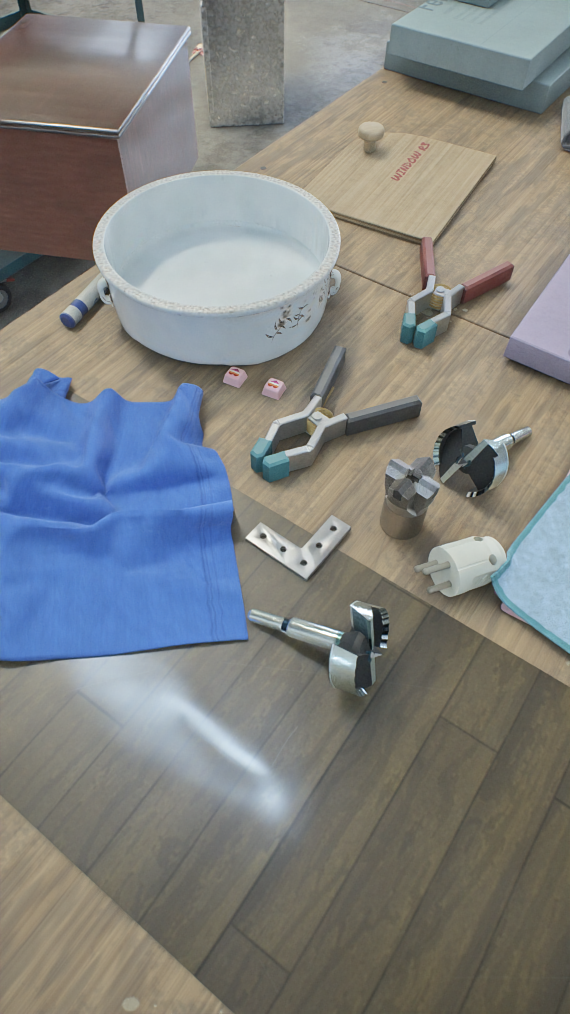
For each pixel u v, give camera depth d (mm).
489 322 674
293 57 3174
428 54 931
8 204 1420
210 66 2583
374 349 651
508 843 396
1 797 412
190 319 582
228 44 2530
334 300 695
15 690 450
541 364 617
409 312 649
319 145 884
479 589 497
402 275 720
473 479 534
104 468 552
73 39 1480
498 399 611
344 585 497
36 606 475
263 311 577
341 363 624
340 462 568
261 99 2703
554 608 477
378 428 590
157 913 375
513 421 595
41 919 375
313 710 442
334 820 403
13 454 541
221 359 620
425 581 500
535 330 620
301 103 2896
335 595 492
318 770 420
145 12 3502
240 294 676
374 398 612
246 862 390
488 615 484
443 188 804
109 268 602
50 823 402
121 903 378
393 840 396
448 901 378
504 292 703
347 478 558
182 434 562
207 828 400
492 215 787
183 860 390
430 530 527
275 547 511
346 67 3109
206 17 2450
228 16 2456
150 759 424
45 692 449
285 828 400
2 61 1413
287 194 691
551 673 458
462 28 922
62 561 493
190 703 445
